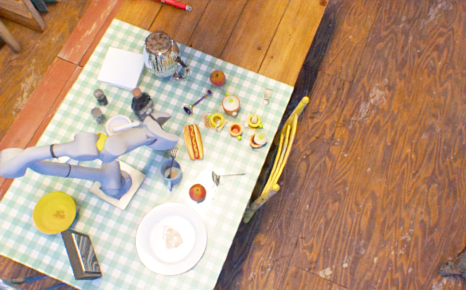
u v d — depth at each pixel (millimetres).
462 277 2202
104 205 1505
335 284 2162
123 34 1750
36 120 1923
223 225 1498
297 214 2276
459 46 2688
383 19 2735
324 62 2608
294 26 1800
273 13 1819
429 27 2729
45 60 2531
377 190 2342
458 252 2245
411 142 2449
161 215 1487
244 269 2168
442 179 2380
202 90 1678
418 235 2266
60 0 2681
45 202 1465
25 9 2369
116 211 1499
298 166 2370
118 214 1496
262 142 1555
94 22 2113
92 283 1415
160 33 1508
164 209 1490
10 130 1901
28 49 2551
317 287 2153
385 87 2566
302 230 2248
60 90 1979
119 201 1503
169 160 1480
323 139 2432
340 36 2678
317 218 2274
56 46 2567
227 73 1709
